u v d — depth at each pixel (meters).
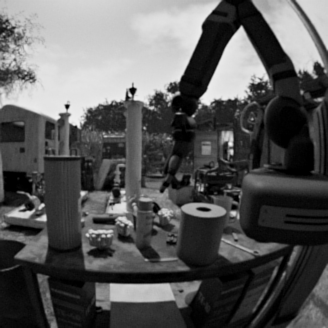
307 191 0.110
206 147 7.289
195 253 0.510
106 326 0.707
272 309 0.174
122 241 0.729
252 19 0.225
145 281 0.529
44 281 1.394
